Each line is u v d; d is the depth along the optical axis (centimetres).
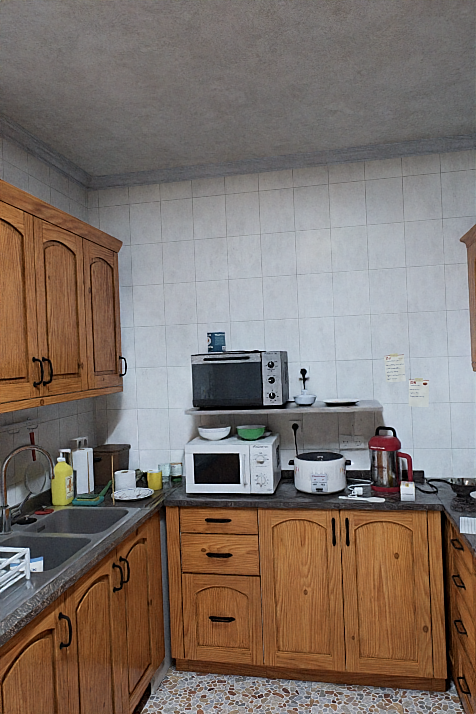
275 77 209.1
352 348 290.9
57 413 277.3
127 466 305.2
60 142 262.5
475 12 173.4
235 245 303.5
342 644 243.7
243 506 250.4
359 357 290.2
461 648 215.3
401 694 240.9
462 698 217.2
